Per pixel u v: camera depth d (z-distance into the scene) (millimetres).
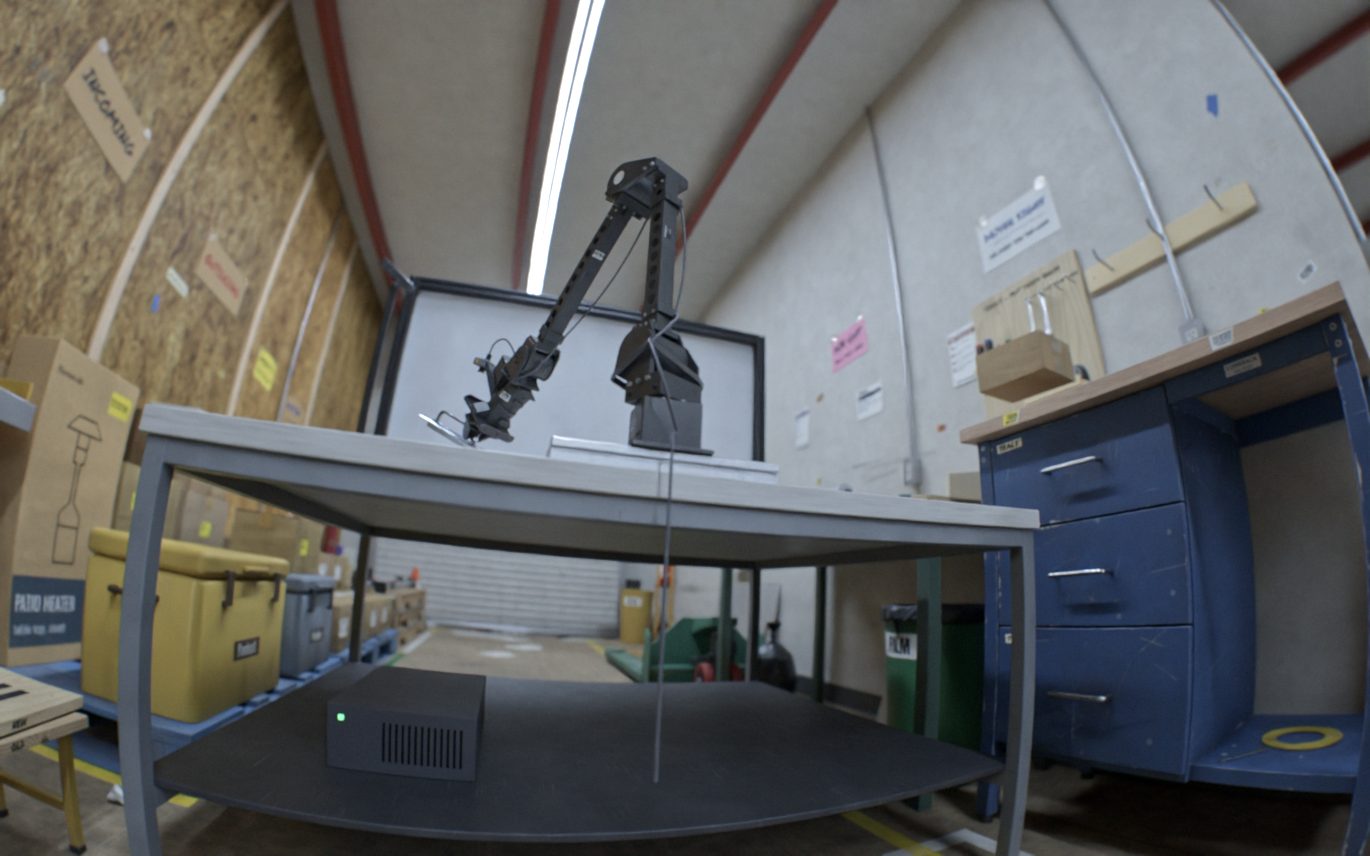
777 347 3600
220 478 644
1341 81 1302
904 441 2267
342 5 1976
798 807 696
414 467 590
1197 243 1049
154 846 376
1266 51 1466
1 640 592
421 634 4014
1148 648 732
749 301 4168
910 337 2295
